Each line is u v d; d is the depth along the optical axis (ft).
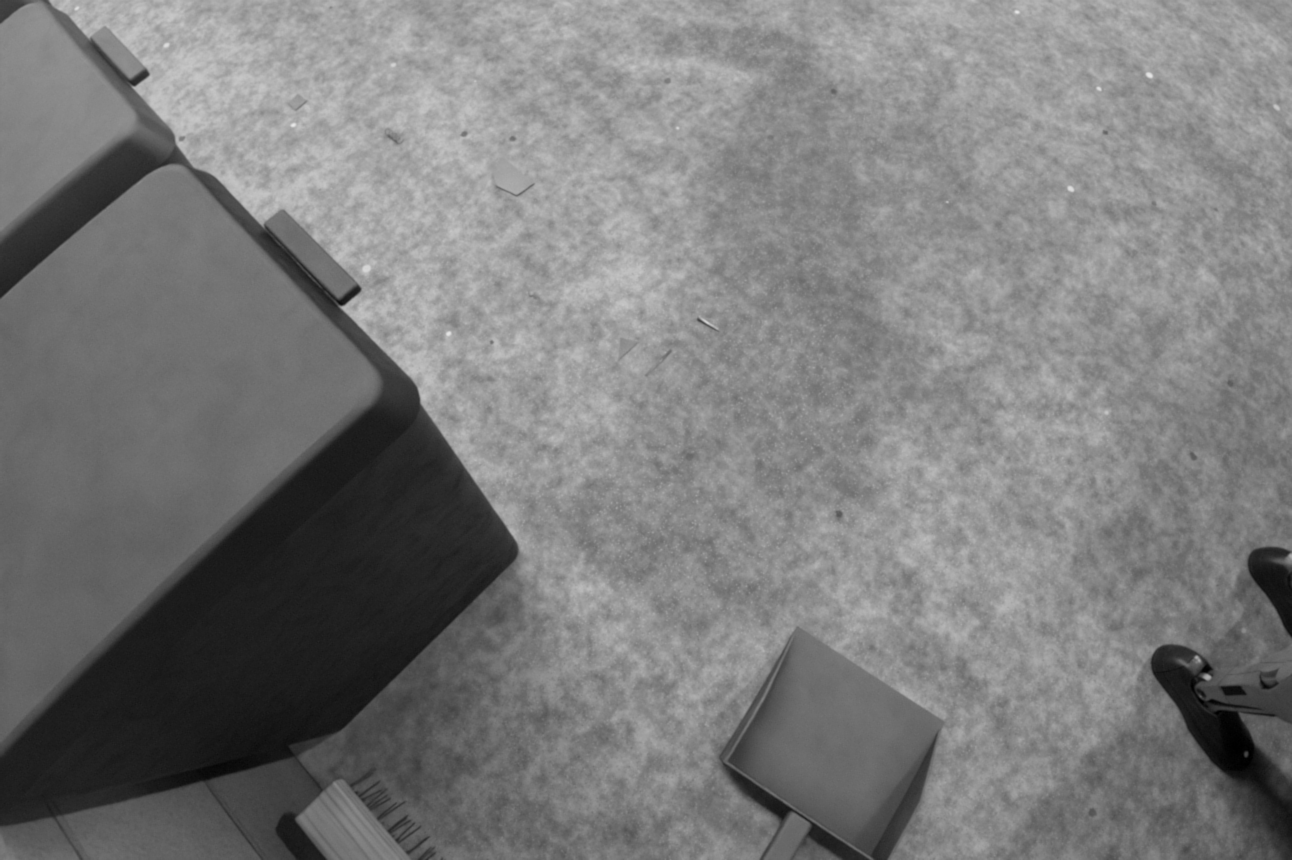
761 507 3.324
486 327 3.668
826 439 3.435
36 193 1.630
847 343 3.608
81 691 1.256
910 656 3.086
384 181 3.999
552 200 3.933
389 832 2.413
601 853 2.836
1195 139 4.076
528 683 3.072
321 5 4.534
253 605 1.553
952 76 4.228
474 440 3.457
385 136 4.114
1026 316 3.651
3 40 1.855
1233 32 4.439
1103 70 4.264
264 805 2.447
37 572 1.303
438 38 4.385
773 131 4.080
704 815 2.882
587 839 2.856
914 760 2.926
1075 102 4.164
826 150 4.029
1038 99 4.168
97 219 1.593
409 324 3.680
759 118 4.114
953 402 3.491
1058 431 3.432
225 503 1.349
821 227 3.849
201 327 1.484
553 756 2.969
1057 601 3.152
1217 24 4.460
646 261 3.790
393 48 4.366
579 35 4.367
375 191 3.976
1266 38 4.437
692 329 3.648
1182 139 4.074
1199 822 2.794
